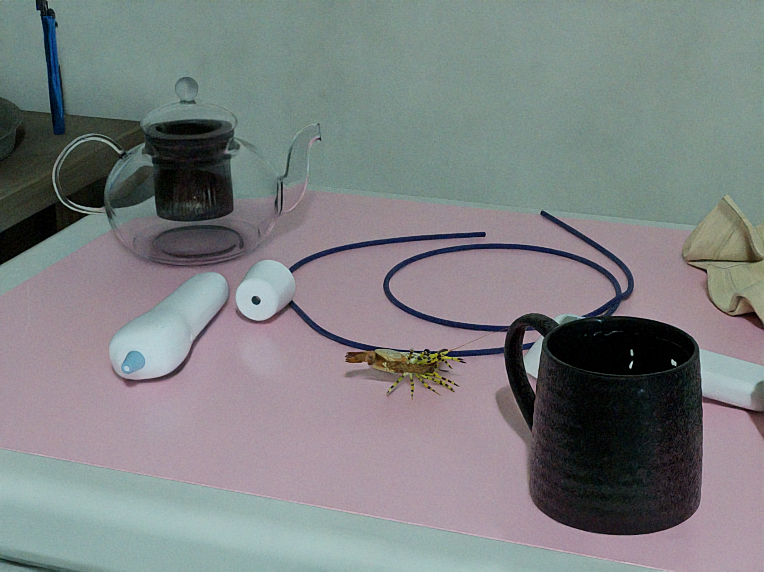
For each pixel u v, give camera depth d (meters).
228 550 0.856
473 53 1.463
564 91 1.442
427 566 0.816
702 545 0.820
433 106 1.497
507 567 0.808
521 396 0.905
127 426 0.964
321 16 1.508
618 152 1.443
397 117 1.515
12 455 0.933
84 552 0.897
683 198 1.435
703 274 1.185
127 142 1.553
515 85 1.458
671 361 0.869
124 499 0.884
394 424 0.959
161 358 1.004
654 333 0.871
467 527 0.842
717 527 0.837
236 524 0.857
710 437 0.935
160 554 0.876
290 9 1.517
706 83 1.390
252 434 0.950
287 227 1.304
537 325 0.876
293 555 0.842
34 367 1.049
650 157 1.433
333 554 0.834
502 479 0.891
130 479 0.902
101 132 1.555
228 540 0.856
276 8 1.523
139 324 1.018
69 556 0.902
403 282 1.181
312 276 1.197
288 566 0.844
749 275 1.147
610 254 1.217
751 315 1.108
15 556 0.922
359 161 1.547
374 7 1.484
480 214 1.325
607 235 1.270
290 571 0.845
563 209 1.483
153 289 1.178
